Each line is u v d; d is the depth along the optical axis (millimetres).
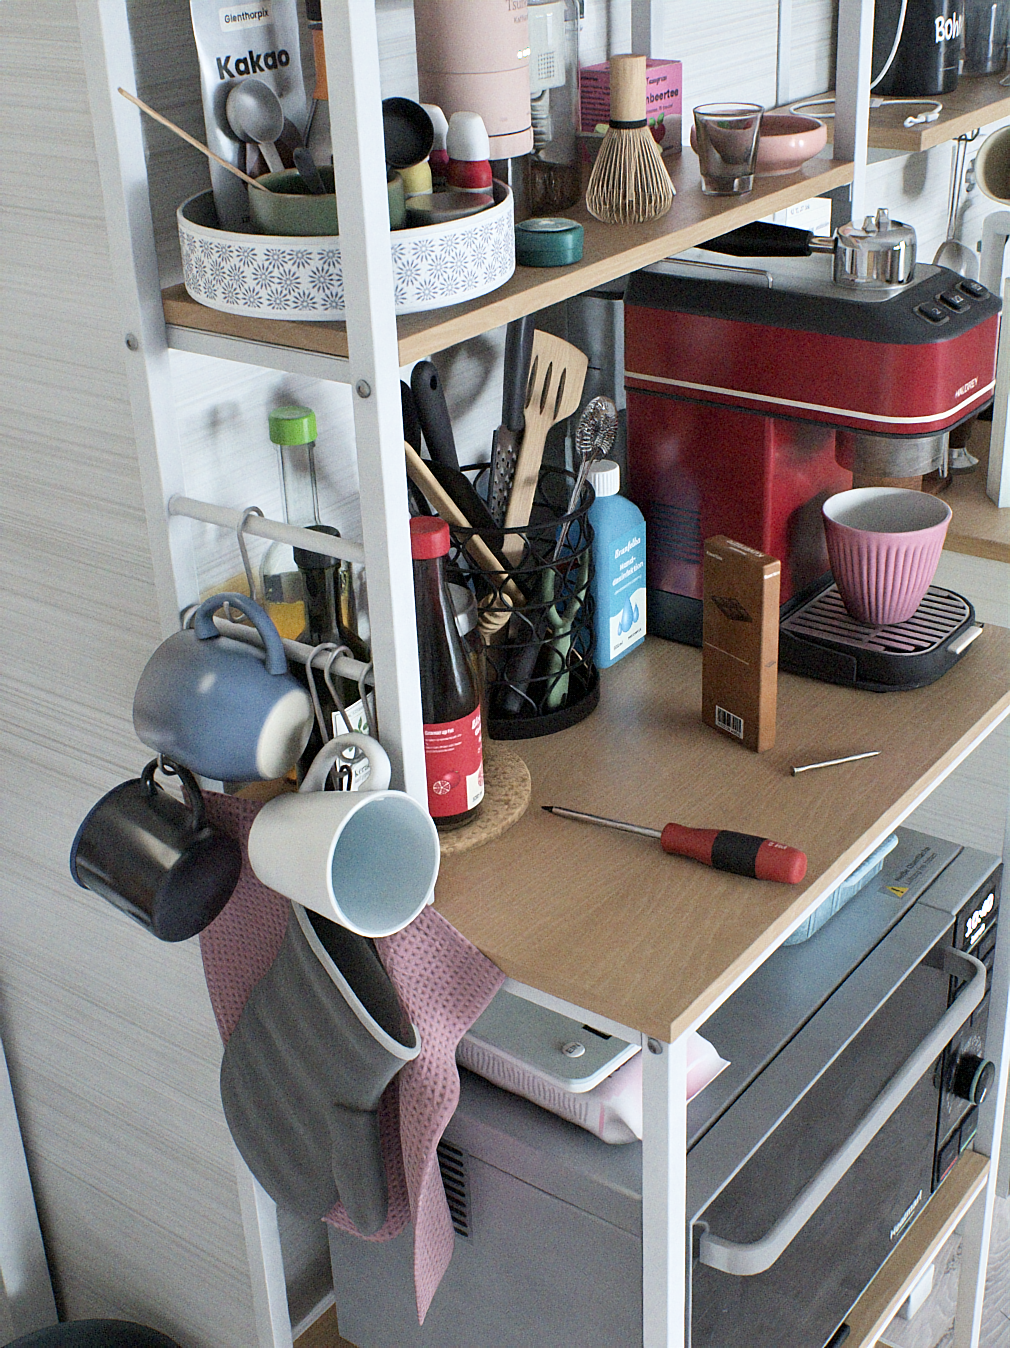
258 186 1004
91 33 1010
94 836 1180
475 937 1117
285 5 1098
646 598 1474
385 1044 1113
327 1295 1588
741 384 1341
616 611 1424
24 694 1399
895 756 1298
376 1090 1152
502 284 1089
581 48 1450
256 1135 1287
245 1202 1399
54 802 1433
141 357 1091
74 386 1217
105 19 1004
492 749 1312
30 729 1413
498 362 1461
